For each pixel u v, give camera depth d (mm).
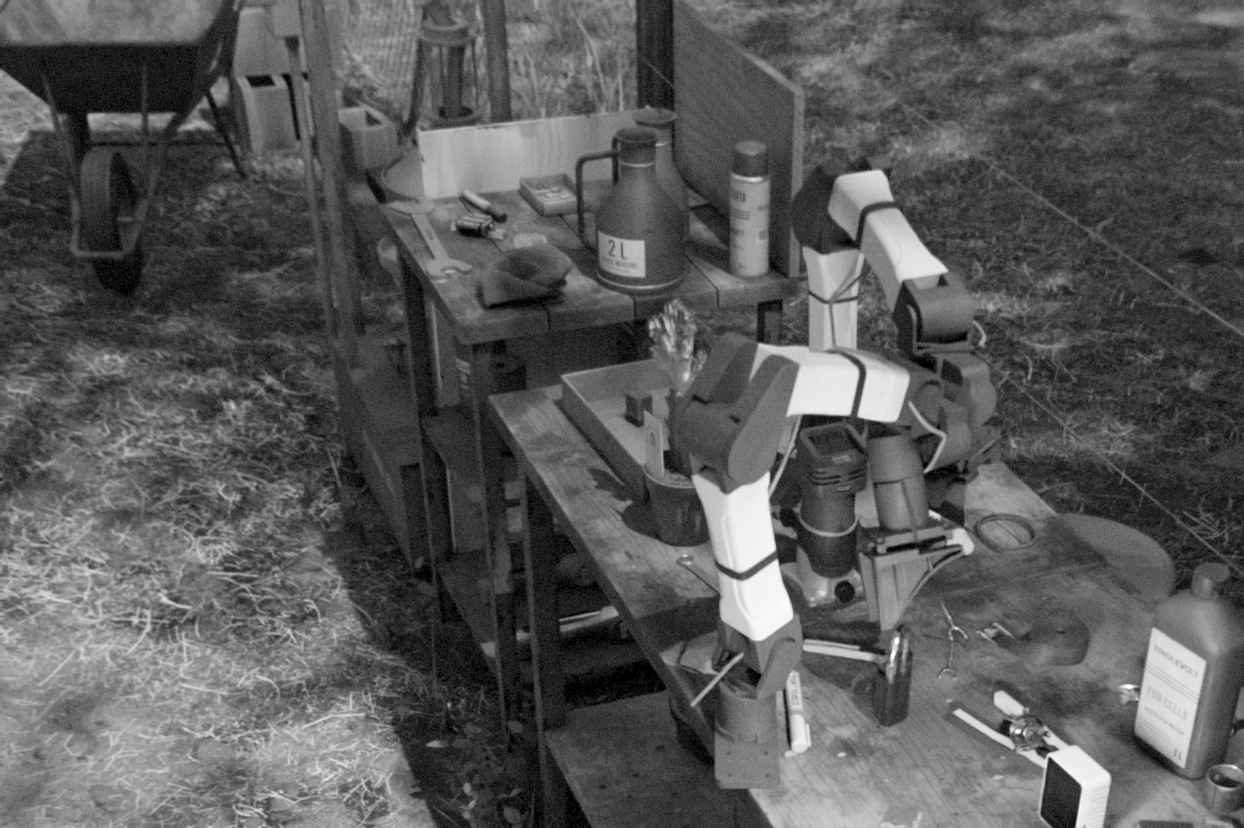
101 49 4666
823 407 1805
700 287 2974
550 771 3011
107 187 4665
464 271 2963
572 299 2915
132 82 4858
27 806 3198
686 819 2792
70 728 3380
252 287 4967
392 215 3161
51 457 4180
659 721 2988
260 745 3363
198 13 5394
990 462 2151
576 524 2359
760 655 1913
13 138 5791
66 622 3654
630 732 2961
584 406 2529
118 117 5983
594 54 6207
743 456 1727
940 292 2044
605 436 2483
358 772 3312
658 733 2962
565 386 2581
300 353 4659
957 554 1953
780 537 2354
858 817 1909
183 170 5632
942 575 2297
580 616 3433
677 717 2871
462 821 3215
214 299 4884
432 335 3593
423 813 3228
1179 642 1903
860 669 2124
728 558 1838
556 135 3253
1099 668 2146
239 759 3328
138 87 4889
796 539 2228
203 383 4504
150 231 5244
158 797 3232
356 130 5423
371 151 5477
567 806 3071
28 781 3253
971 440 2139
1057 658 2141
